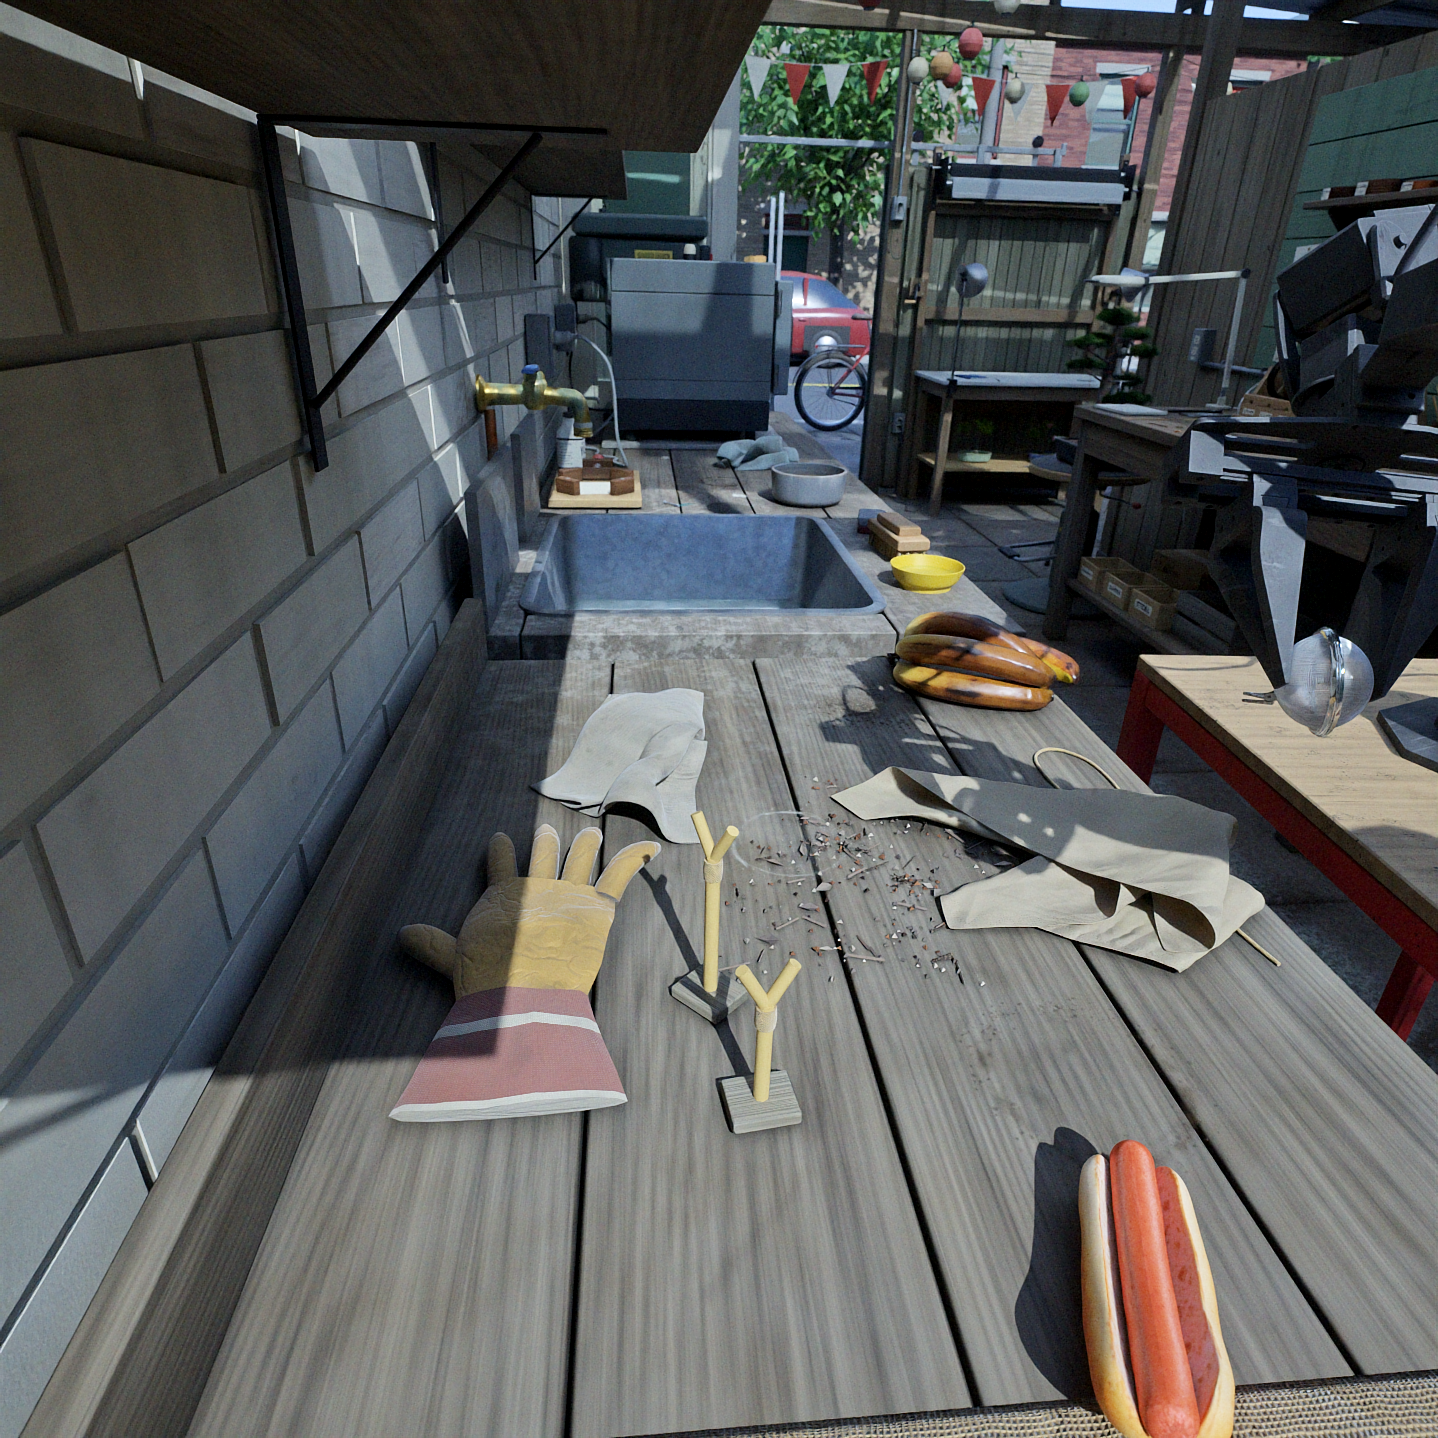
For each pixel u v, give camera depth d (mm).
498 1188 422
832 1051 504
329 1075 479
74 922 355
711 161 2642
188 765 445
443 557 1031
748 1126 449
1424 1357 366
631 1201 419
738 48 341
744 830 704
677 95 433
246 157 521
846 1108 469
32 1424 271
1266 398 2834
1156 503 3915
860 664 1015
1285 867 2190
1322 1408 346
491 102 464
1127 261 5475
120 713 384
